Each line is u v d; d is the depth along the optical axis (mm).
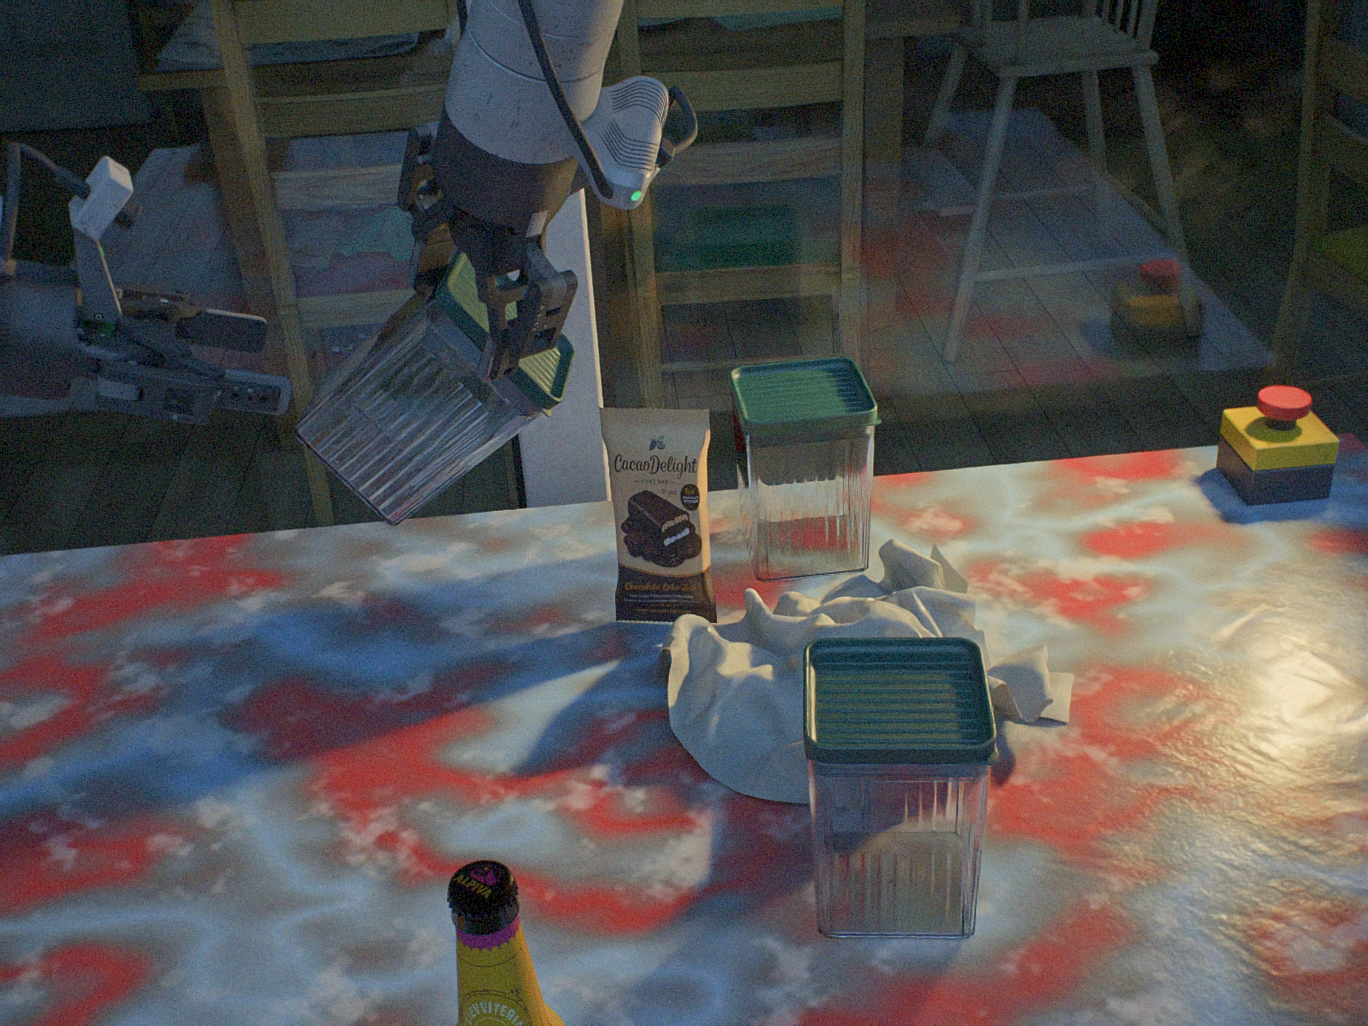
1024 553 1218
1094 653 1101
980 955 865
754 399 1174
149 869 961
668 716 1064
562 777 1015
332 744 1057
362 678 1121
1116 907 891
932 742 815
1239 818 949
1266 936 867
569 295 843
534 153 785
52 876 960
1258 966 849
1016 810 965
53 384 863
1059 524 1253
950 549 1229
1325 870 908
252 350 974
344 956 890
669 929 894
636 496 1098
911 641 885
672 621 1159
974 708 838
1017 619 1142
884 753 804
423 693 1102
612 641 1145
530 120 767
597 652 1134
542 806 991
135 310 905
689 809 981
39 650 1175
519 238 832
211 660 1151
